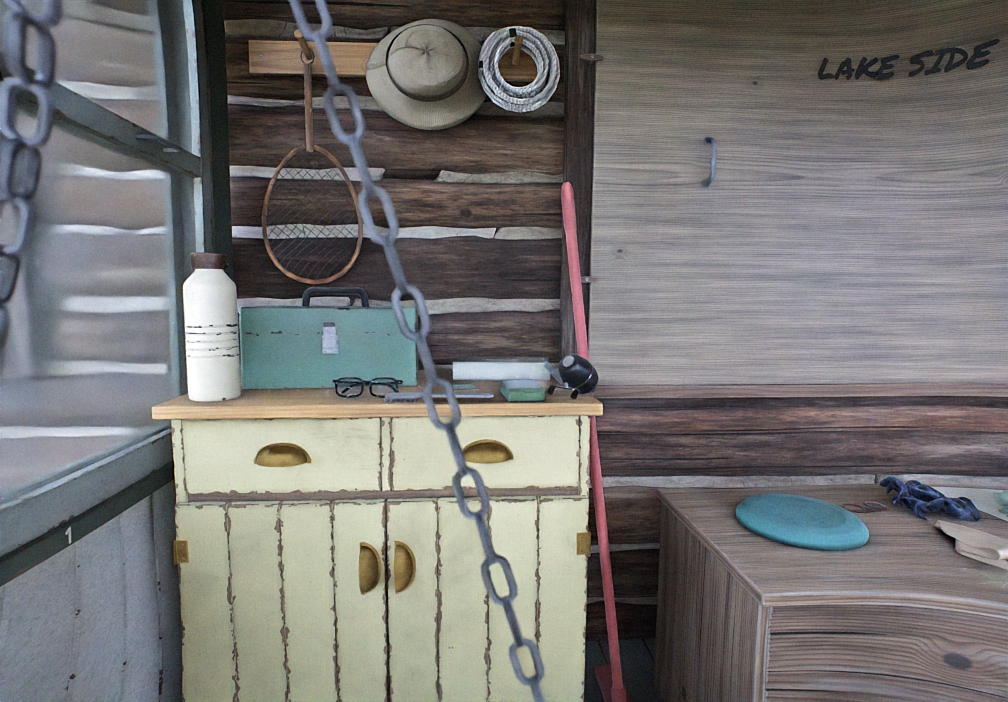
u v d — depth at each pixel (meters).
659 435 1.559
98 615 0.910
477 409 0.990
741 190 1.420
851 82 1.409
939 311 1.485
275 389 1.131
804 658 0.956
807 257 1.448
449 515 1.022
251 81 1.396
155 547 1.069
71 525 0.800
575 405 1.000
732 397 1.464
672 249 1.424
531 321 1.492
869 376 1.492
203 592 1.008
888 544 1.093
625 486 1.574
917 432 1.604
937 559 1.045
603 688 1.316
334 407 0.974
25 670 0.803
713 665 1.111
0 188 0.288
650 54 1.371
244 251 1.419
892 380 1.497
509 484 1.039
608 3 1.353
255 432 1.000
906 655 0.965
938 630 0.963
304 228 1.456
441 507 1.019
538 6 1.389
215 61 1.279
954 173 1.449
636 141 1.391
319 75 1.375
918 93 1.422
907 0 1.398
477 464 1.032
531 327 1.486
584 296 1.439
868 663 0.963
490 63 1.320
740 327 1.456
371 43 1.366
